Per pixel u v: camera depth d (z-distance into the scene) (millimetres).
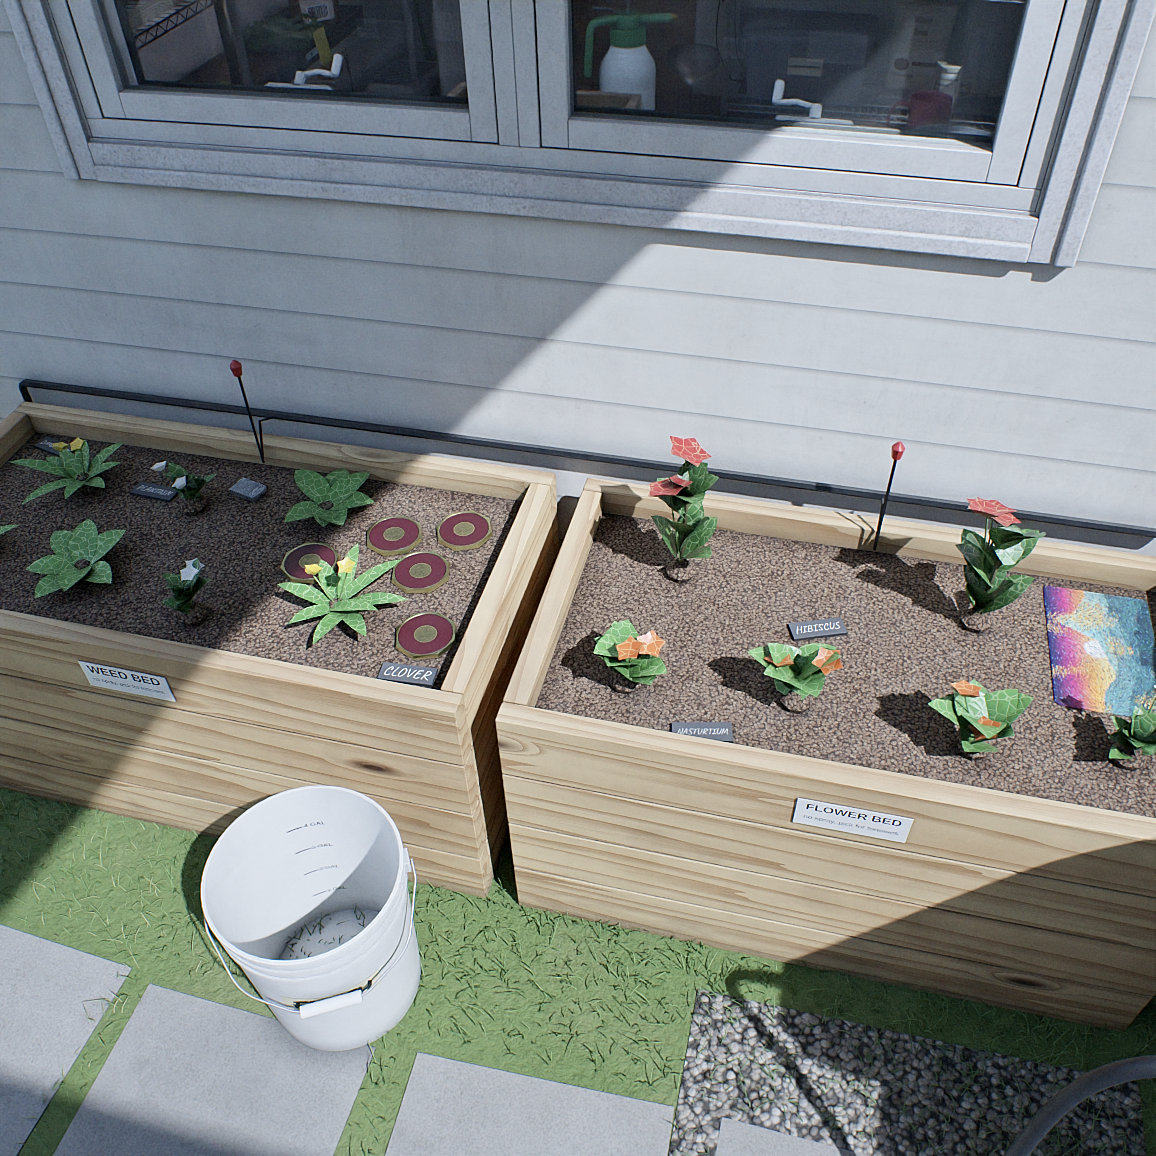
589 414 1870
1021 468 1730
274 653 1687
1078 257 1469
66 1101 1665
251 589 1795
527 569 1830
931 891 1552
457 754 1604
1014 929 1569
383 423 2003
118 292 1937
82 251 1891
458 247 1701
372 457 1974
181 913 1889
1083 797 1456
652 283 1662
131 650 1632
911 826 1453
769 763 1452
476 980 1801
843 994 1768
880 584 1769
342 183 1656
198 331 1956
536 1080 1675
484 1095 1660
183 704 1700
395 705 1554
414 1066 1695
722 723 1558
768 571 1798
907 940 1663
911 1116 1621
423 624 1715
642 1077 1678
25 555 1871
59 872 1968
